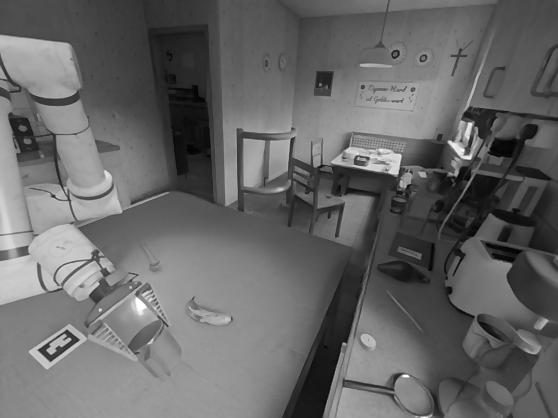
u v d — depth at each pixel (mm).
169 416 560
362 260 2334
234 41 2640
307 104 4239
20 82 634
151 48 2890
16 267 587
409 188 1466
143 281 935
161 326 579
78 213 1024
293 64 3985
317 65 3944
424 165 3698
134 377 630
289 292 927
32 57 614
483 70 1146
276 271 1030
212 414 568
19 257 594
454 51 3119
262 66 3218
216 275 988
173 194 1690
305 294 922
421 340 616
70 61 652
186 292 898
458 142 3030
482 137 1920
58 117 731
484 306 657
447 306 723
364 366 549
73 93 722
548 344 550
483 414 459
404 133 3698
